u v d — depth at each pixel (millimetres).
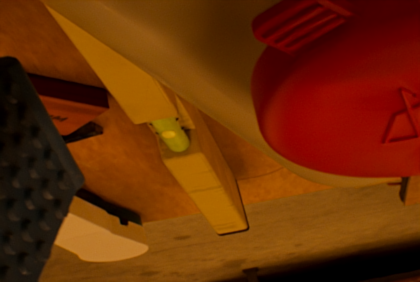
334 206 3452
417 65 111
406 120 125
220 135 562
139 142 551
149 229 3343
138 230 670
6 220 96
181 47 125
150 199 662
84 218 589
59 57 430
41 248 101
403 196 2986
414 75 113
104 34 124
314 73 112
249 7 117
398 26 104
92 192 626
